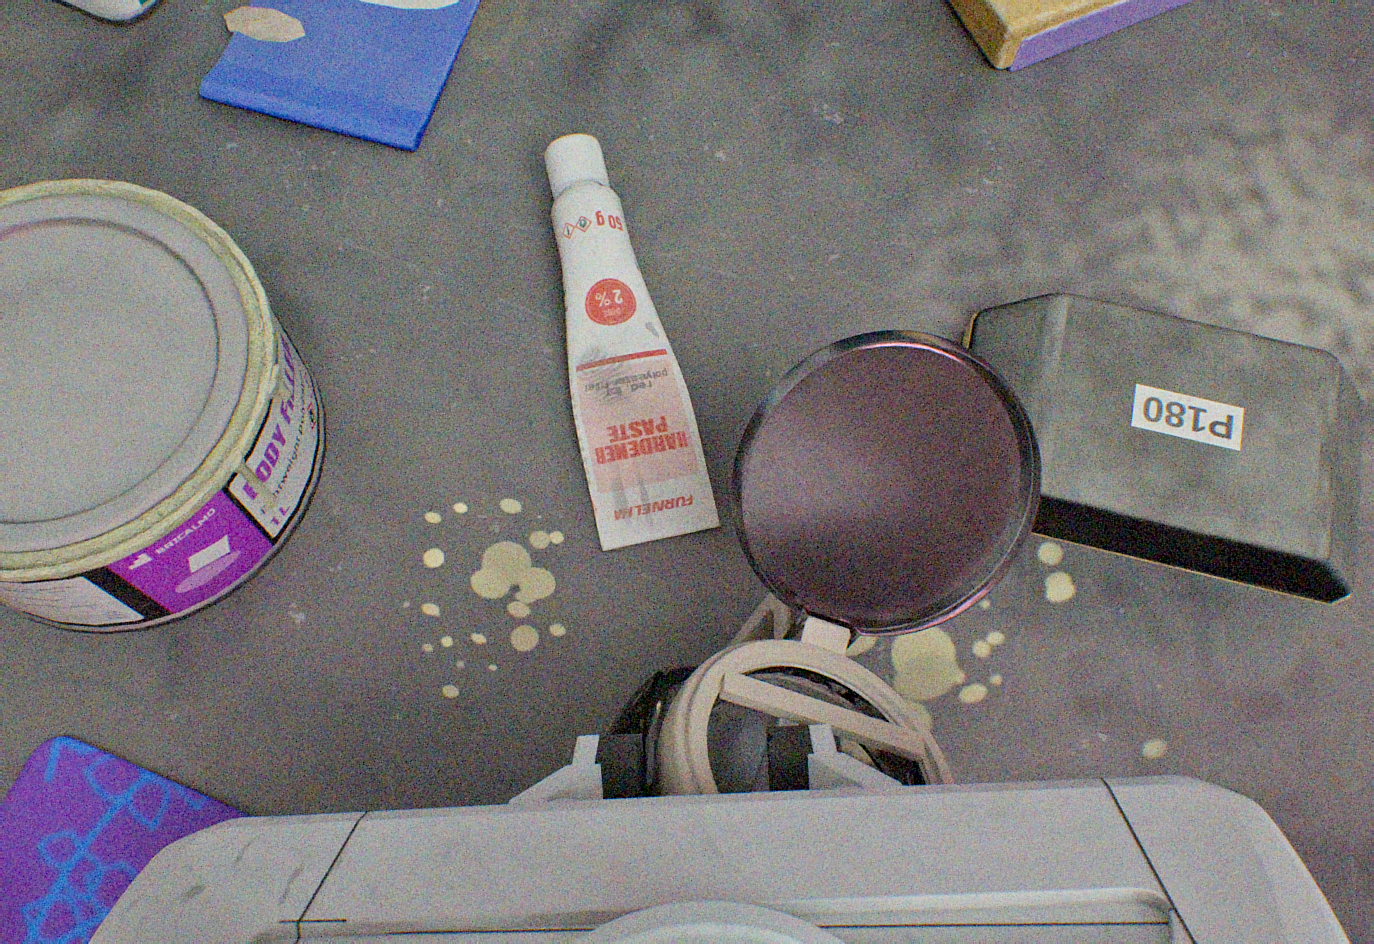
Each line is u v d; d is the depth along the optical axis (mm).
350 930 202
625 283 400
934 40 459
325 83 442
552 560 385
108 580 334
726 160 439
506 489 393
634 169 437
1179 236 431
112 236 354
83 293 347
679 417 395
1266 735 370
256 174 433
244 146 437
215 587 370
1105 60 458
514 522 389
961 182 438
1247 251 430
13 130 437
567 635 377
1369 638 381
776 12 463
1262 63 459
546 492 393
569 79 450
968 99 450
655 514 387
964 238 429
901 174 438
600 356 398
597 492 388
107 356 340
